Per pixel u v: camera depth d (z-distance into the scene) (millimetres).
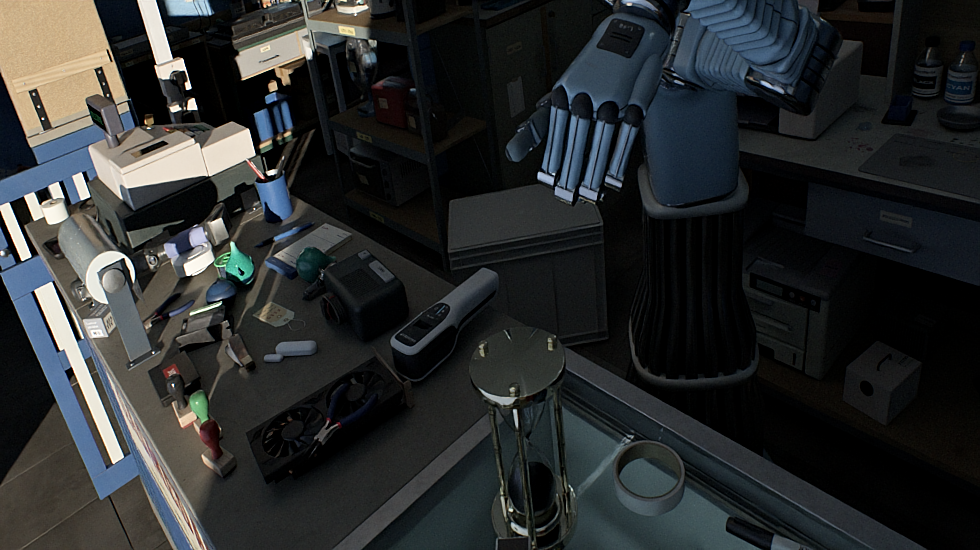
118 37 4406
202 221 1640
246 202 1704
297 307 1295
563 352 716
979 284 1502
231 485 943
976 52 1845
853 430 1869
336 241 1465
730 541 844
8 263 2656
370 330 1150
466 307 1104
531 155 3596
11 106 4171
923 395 1889
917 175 1552
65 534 2314
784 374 2044
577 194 602
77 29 2688
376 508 868
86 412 2858
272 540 853
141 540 2236
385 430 980
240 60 4329
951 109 1757
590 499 1056
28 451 2711
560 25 3537
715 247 1412
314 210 1643
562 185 597
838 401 1923
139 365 1225
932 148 1640
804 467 2029
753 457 832
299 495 907
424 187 3728
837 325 1973
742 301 1458
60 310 2015
